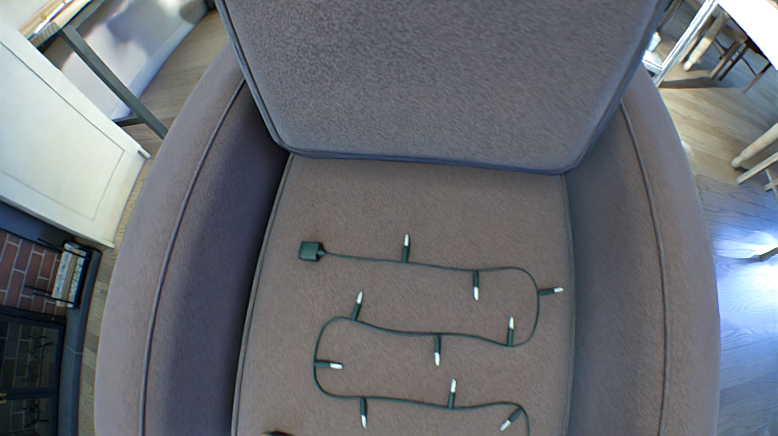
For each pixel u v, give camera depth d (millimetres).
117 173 892
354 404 349
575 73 271
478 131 368
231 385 379
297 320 395
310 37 262
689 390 186
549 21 227
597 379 313
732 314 707
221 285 367
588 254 404
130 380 213
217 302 358
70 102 582
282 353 378
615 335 299
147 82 1333
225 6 250
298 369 368
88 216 762
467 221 441
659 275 254
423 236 441
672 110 1098
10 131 368
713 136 1042
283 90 337
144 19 1125
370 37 263
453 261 423
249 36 267
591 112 317
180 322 283
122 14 949
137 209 288
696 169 961
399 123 372
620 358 279
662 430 184
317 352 378
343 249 433
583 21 219
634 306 275
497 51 269
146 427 207
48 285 667
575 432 324
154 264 267
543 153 378
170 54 1452
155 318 255
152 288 259
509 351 367
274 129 435
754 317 681
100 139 774
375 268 422
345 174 480
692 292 225
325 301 404
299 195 470
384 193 468
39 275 621
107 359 215
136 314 241
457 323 391
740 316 696
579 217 450
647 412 210
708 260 236
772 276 731
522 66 280
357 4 228
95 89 959
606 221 362
